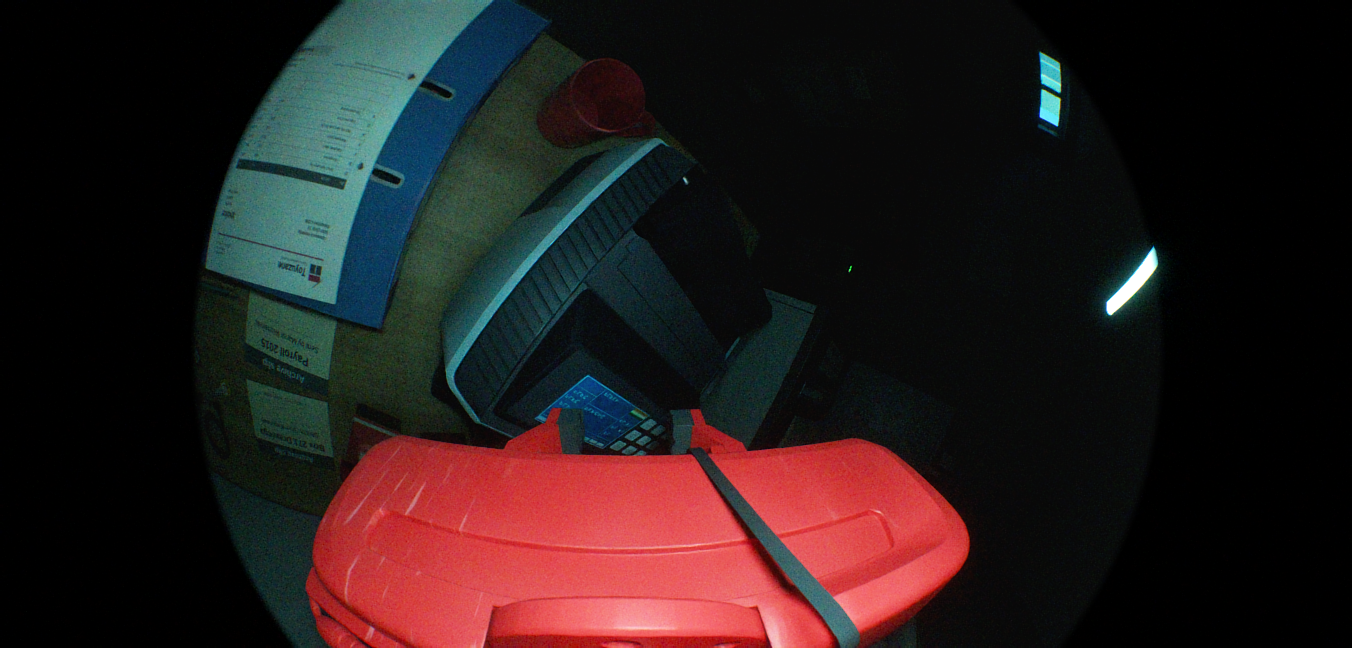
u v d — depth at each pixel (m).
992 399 1.312
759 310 0.350
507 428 0.200
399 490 0.057
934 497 0.062
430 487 0.063
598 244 0.198
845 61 0.724
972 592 0.583
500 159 0.243
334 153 0.080
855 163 1.924
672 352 0.299
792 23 1.200
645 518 0.069
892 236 1.660
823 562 0.057
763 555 0.061
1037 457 0.929
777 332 0.610
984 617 0.379
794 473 0.087
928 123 1.456
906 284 1.897
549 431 0.116
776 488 0.081
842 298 2.224
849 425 0.926
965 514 1.229
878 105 0.833
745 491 0.080
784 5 1.071
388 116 0.102
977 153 1.437
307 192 0.074
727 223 0.251
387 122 0.104
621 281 0.228
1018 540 0.812
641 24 0.763
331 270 0.118
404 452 0.072
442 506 0.058
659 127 0.348
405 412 0.260
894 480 0.077
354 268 0.137
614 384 0.215
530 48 0.190
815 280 2.042
